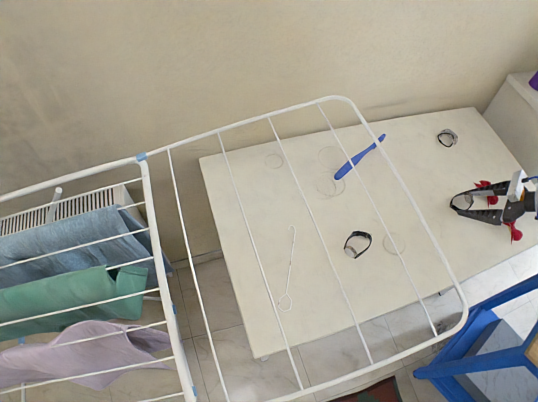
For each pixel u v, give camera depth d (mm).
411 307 1461
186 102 749
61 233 610
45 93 586
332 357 1348
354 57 774
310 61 751
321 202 849
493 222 728
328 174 893
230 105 801
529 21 794
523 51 903
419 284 744
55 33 493
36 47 499
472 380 1062
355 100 917
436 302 1472
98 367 632
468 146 974
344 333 1401
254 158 912
